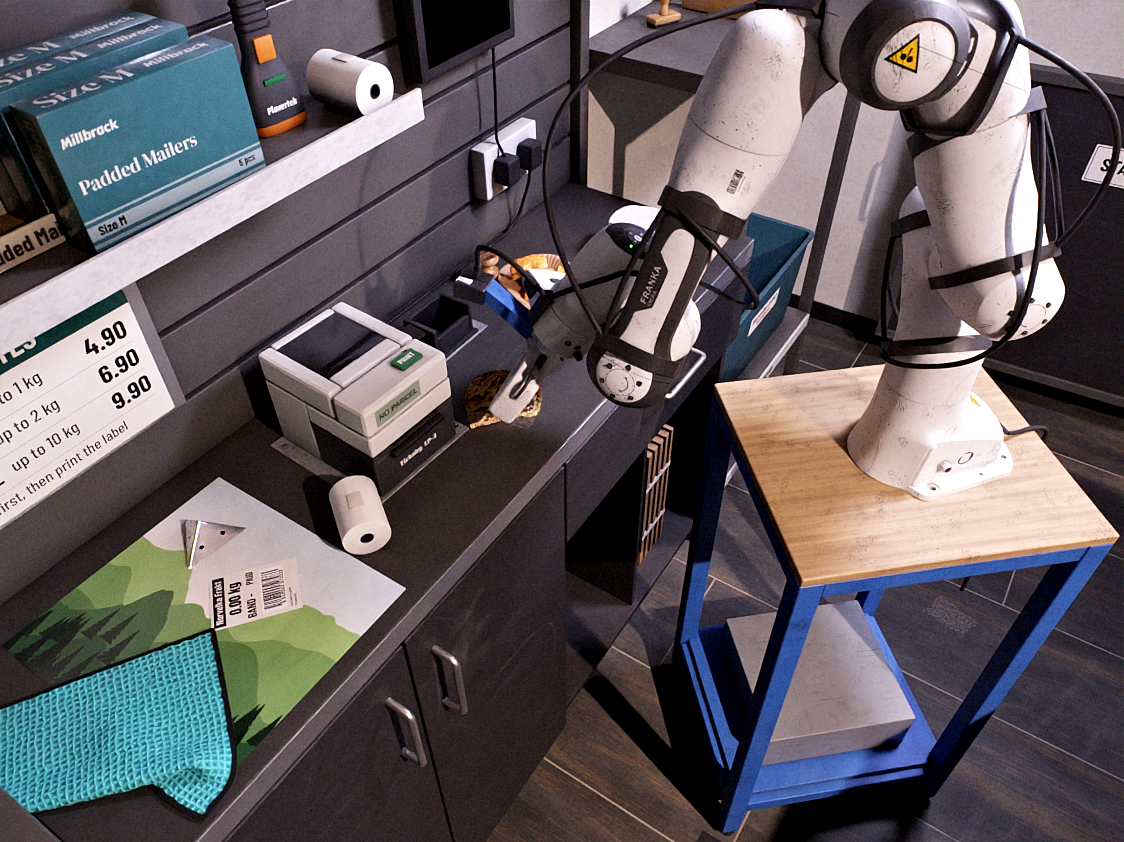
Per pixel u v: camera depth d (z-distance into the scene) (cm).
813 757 160.5
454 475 111.5
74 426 95.2
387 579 99.4
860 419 122.3
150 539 104.1
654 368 91.6
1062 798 169.4
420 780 117.4
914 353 105.1
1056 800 169.2
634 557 177.0
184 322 103.5
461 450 114.8
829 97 239.5
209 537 102.2
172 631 94.6
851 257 264.8
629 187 196.5
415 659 101.8
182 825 79.5
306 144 91.0
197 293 103.1
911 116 86.3
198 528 101.5
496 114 135.1
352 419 100.3
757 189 84.7
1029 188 88.3
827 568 107.6
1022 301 88.8
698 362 140.3
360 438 101.9
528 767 159.3
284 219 110.2
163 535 104.5
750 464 121.0
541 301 103.3
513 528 111.4
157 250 77.0
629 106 181.6
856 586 109.6
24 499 93.5
